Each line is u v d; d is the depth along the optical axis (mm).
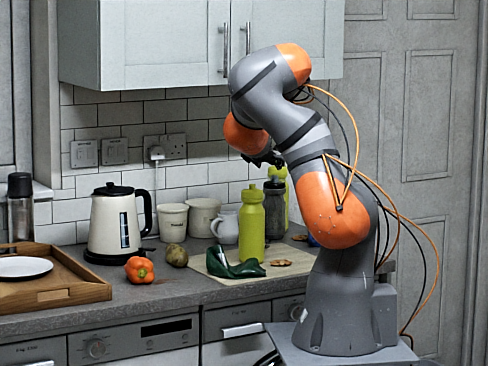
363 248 2667
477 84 4033
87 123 3192
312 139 2602
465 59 3991
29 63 3236
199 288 2807
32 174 3299
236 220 3258
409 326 4060
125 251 3021
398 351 2643
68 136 3166
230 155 3472
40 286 2772
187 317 2837
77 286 2639
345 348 2601
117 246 3010
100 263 3008
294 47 2660
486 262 4157
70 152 3173
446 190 4045
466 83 4012
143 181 3322
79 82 2984
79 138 3186
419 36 3856
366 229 2586
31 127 3273
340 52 3251
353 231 2546
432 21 3877
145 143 3294
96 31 2852
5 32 3195
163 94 3310
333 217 2533
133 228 3039
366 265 2655
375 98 3796
